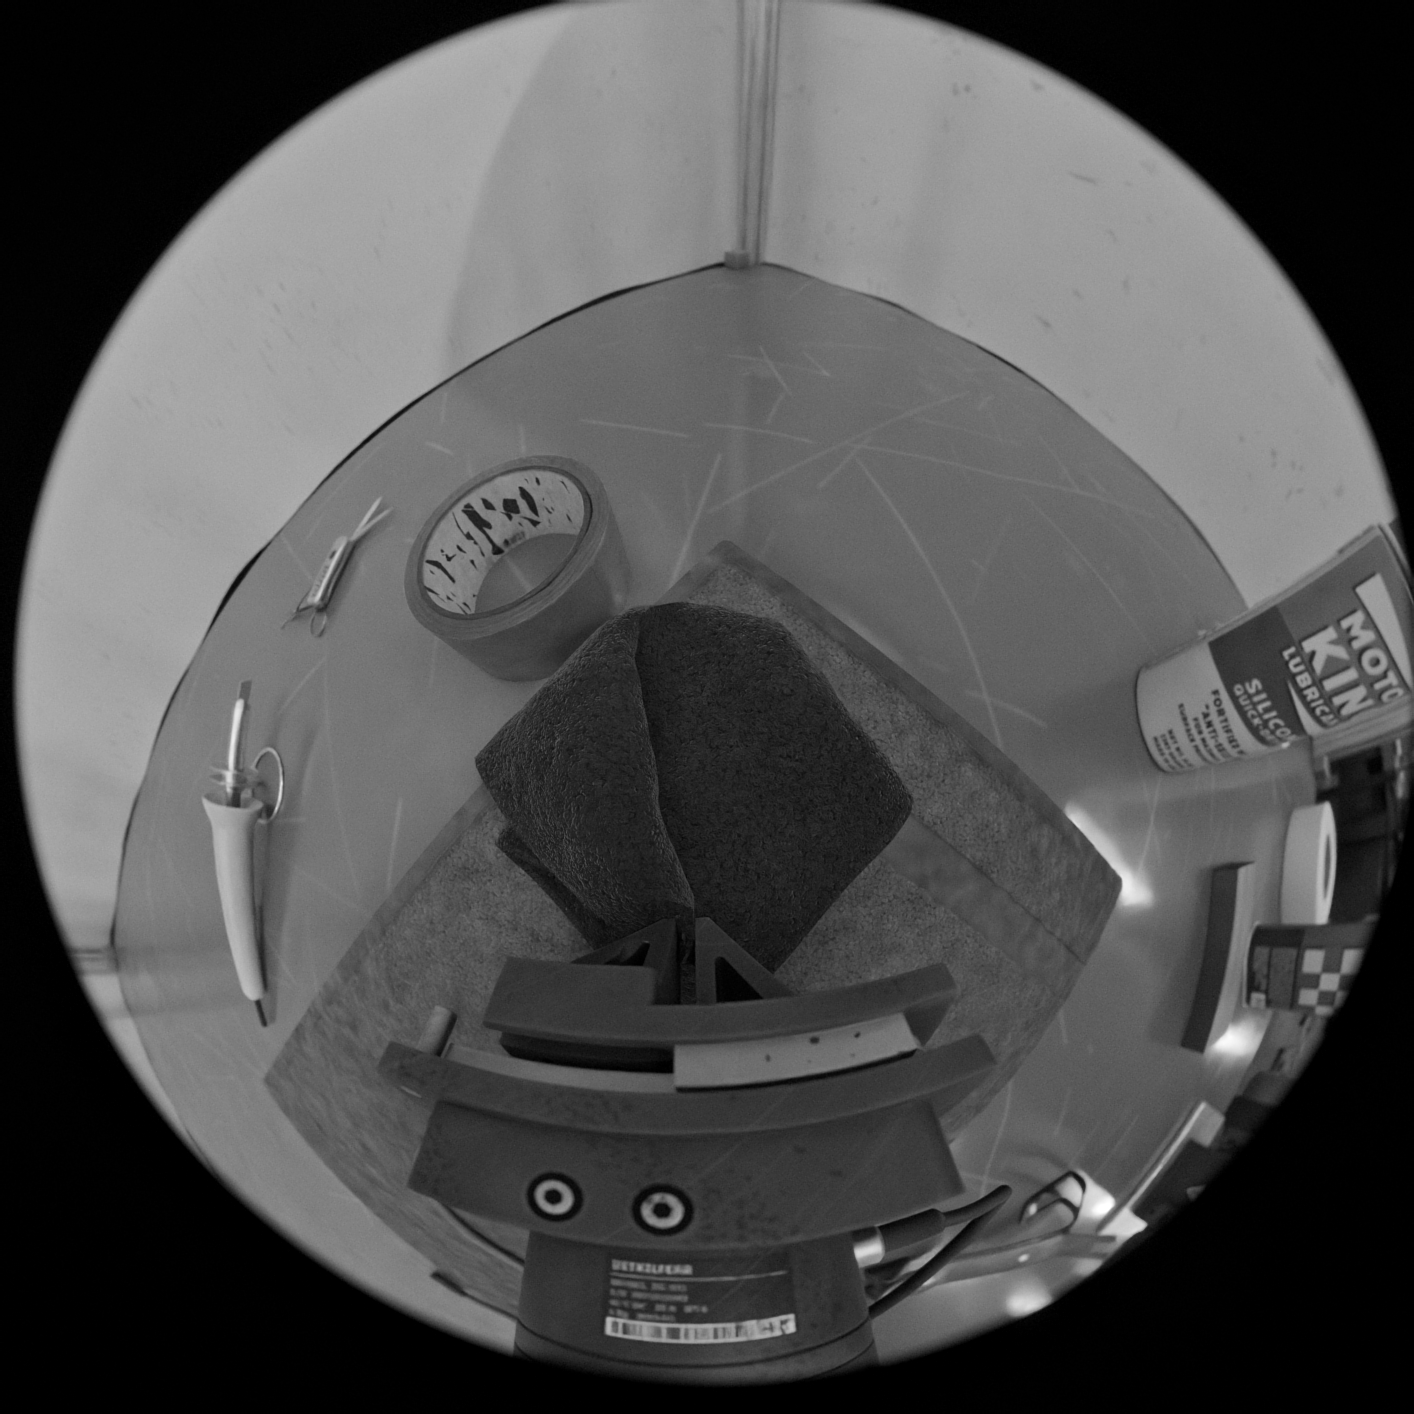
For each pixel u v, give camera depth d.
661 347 0.281
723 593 0.187
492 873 0.145
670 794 0.144
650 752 0.134
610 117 0.122
